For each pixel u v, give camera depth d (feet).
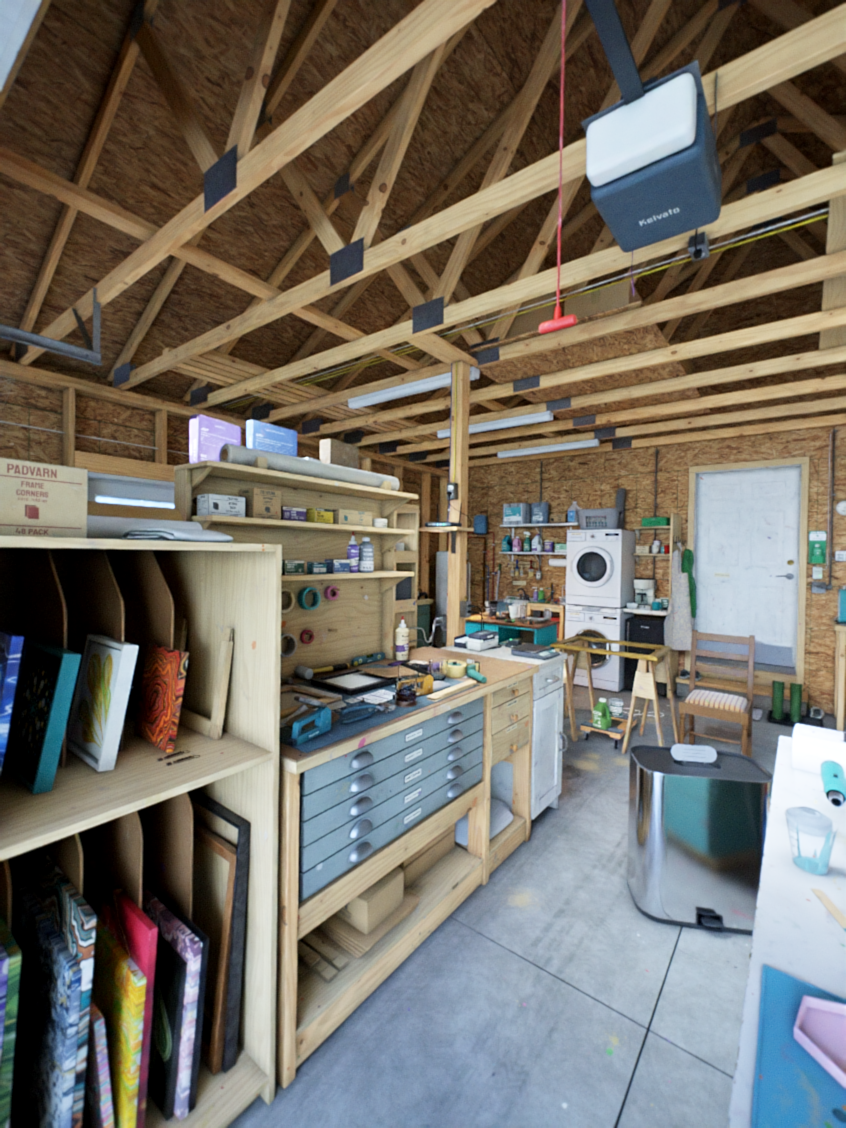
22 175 5.752
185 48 7.730
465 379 10.353
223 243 10.754
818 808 3.687
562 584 20.494
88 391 11.943
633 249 5.103
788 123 12.088
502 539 22.239
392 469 21.466
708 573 17.540
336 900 4.805
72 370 12.384
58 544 2.928
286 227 10.910
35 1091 3.538
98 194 9.119
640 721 14.187
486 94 9.828
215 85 8.266
